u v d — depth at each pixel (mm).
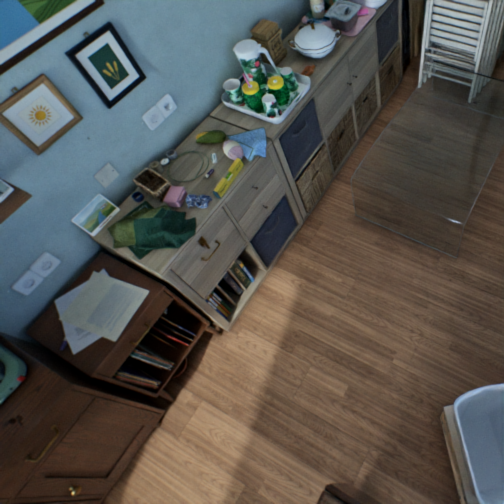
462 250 2477
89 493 1661
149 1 1632
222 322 2172
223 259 1983
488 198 2673
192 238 1727
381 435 1963
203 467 1920
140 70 1684
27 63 1338
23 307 1610
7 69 1283
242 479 1888
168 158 1946
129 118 1733
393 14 2757
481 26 2725
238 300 2319
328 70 2247
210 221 1797
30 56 1338
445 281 2373
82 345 1584
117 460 1758
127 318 1635
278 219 2298
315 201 2655
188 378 2139
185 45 1855
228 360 2180
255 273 2405
